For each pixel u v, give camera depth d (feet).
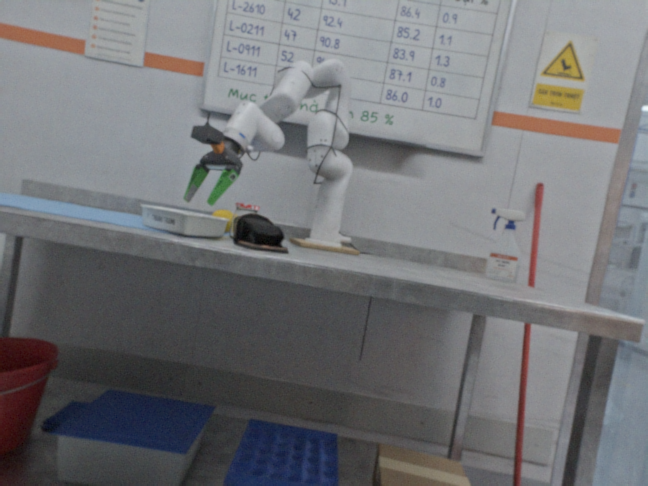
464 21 4.768
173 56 4.908
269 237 2.868
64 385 5.147
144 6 4.872
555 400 5.032
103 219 2.999
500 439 5.048
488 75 4.794
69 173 5.007
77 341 5.115
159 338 5.092
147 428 3.516
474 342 4.559
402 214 4.950
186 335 5.084
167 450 3.271
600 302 21.253
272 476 3.366
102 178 5.002
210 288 5.046
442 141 4.844
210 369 5.077
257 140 3.519
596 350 2.587
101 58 4.909
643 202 35.134
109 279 5.066
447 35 4.780
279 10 4.803
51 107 4.969
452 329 5.012
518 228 4.931
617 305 20.375
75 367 5.109
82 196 4.741
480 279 3.623
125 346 5.106
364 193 4.946
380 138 4.718
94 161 4.993
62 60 4.938
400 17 4.780
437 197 4.931
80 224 2.484
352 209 4.959
